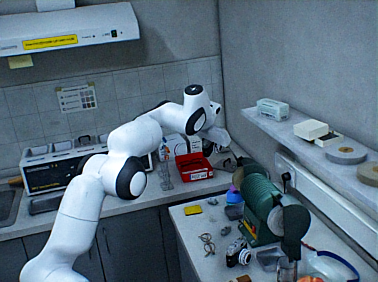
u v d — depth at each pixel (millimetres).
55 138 2348
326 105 1440
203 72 2455
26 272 1052
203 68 2446
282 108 1533
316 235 1546
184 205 1850
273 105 1547
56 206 1955
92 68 2277
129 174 1064
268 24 1762
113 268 2025
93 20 1871
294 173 1684
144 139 1160
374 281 1294
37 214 1907
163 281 2138
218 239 1584
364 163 1103
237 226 1653
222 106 2567
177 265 2127
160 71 2381
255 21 1886
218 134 1516
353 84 1270
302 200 1764
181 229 1673
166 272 2123
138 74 2351
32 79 2211
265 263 1420
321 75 1435
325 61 1395
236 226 1654
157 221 2001
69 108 2308
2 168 2324
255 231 1513
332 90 1387
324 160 1198
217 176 2087
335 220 1449
